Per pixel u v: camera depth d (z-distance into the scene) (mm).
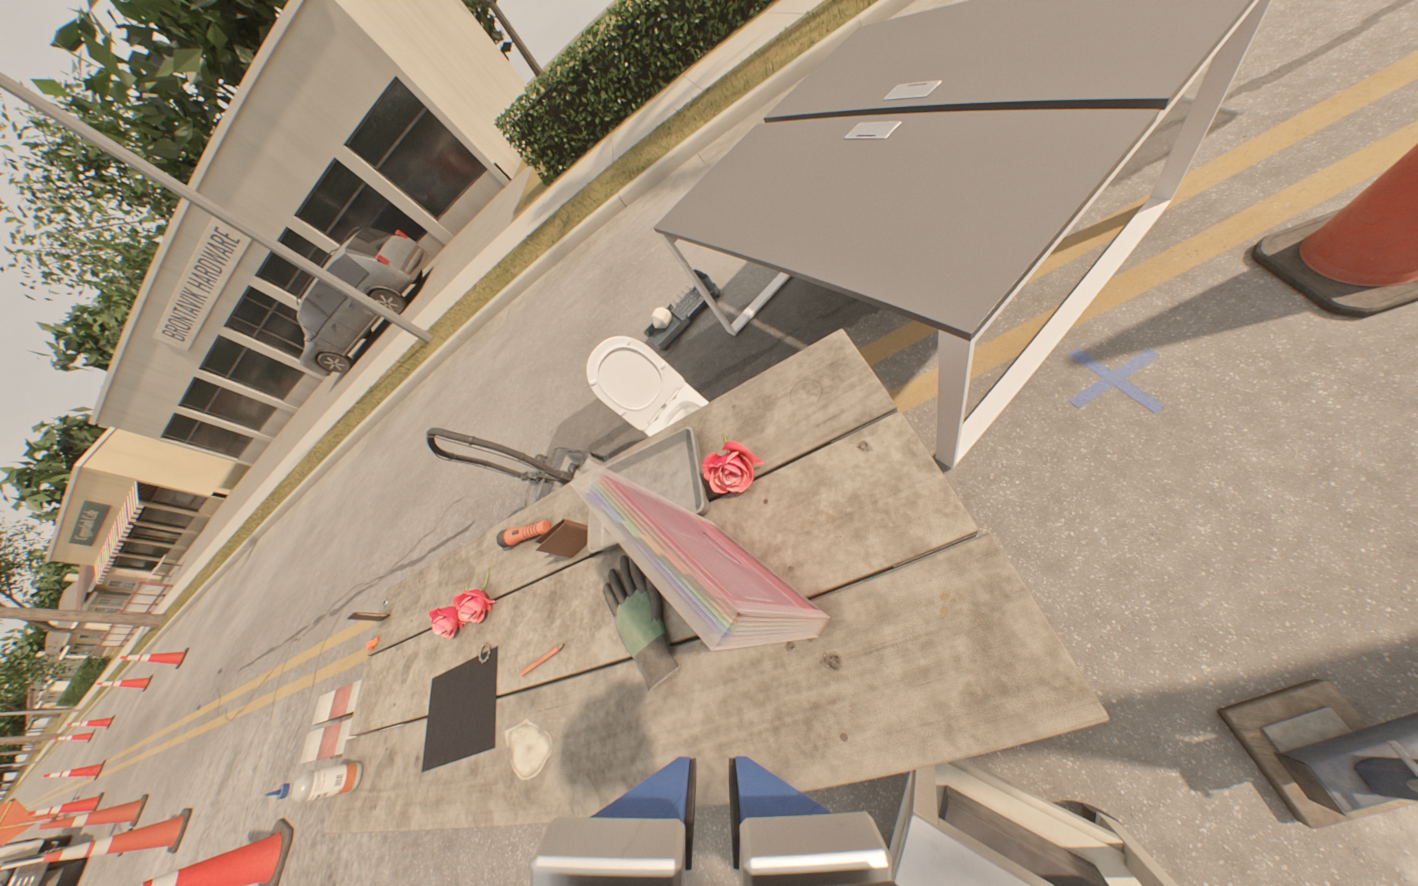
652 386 1542
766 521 626
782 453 669
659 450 809
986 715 381
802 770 441
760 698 505
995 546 449
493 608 877
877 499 552
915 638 449
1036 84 827
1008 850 587
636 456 816
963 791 717
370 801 795
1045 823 635
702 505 657
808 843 63
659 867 59
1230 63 844
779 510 624
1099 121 691
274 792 724
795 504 614
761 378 775
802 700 479
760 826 67
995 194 744
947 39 1117
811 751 446
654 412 1580
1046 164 712
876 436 596
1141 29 739
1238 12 631
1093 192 643
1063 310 1219
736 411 768
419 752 785
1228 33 704
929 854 443
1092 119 702
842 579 526
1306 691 621
